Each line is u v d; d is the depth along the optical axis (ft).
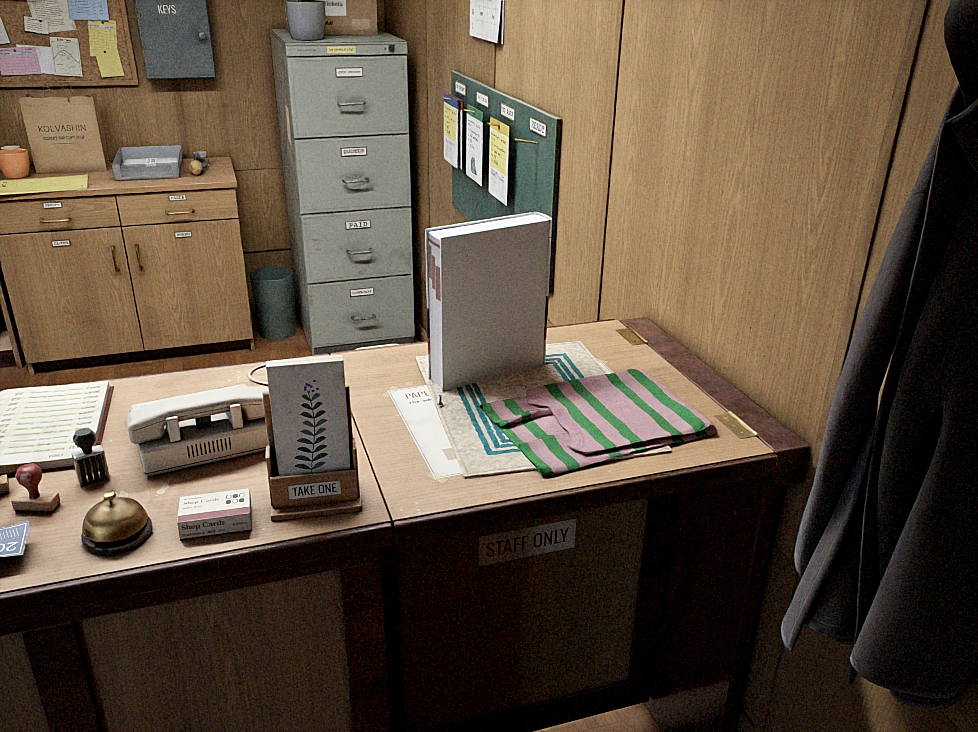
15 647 3.623
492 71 8.439
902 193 3.680
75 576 3.470
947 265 2.839
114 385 4.972
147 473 4.083
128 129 12.289
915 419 3.047
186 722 4.084
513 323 4.993
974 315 2.897
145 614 3.753
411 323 12.691
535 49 7.362
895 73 3.642
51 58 11.598
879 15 3.687
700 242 5.248
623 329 5.798
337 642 4.164
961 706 3.745
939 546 3.116
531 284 4.948
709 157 5.040
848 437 3.252
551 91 7.146
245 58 12.365
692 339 5.484
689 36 5.085
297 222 12.055
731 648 5.210
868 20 3.749
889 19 3.639
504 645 5.715
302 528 3.768
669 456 4.346
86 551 3.613
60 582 3.448
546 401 4.749
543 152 7.337
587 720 6.659
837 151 4.025
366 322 12.461
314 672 4.200
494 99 8.370
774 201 4.515
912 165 3.611
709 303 5.238
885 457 3.166
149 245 11.521
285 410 3.694
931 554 3.127
